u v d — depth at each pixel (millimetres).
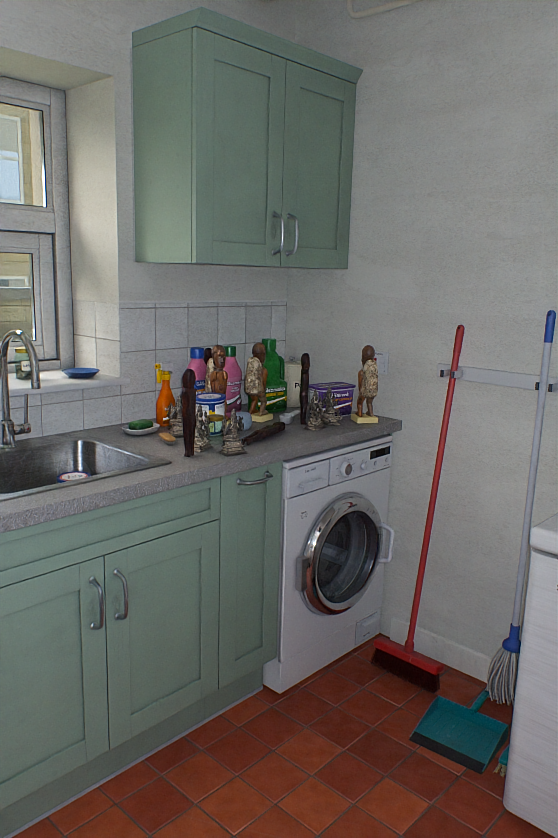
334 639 2575
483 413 2395
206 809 1885
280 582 2305
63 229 2475
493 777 2036
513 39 2155
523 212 2206
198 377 2450
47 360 2532
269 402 2669
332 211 2585
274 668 2384
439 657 2640
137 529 1838
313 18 2664
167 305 2497
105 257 2364
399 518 2700
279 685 2378
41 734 1722
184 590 2001
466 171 2319
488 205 2282
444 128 2353
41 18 1999
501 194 2247
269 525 2219
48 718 1729
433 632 2662
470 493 2471
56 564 1664
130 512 1812
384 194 2551
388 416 2671
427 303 2488
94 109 2293
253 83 2202
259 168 2281
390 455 2640
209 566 2049
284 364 2730
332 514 2365
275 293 2897
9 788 1671
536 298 2214
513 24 2149
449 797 1953
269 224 2345
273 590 2289
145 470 1869
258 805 1903
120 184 2276
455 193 2357
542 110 2123
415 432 2596
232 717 2278
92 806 1883
